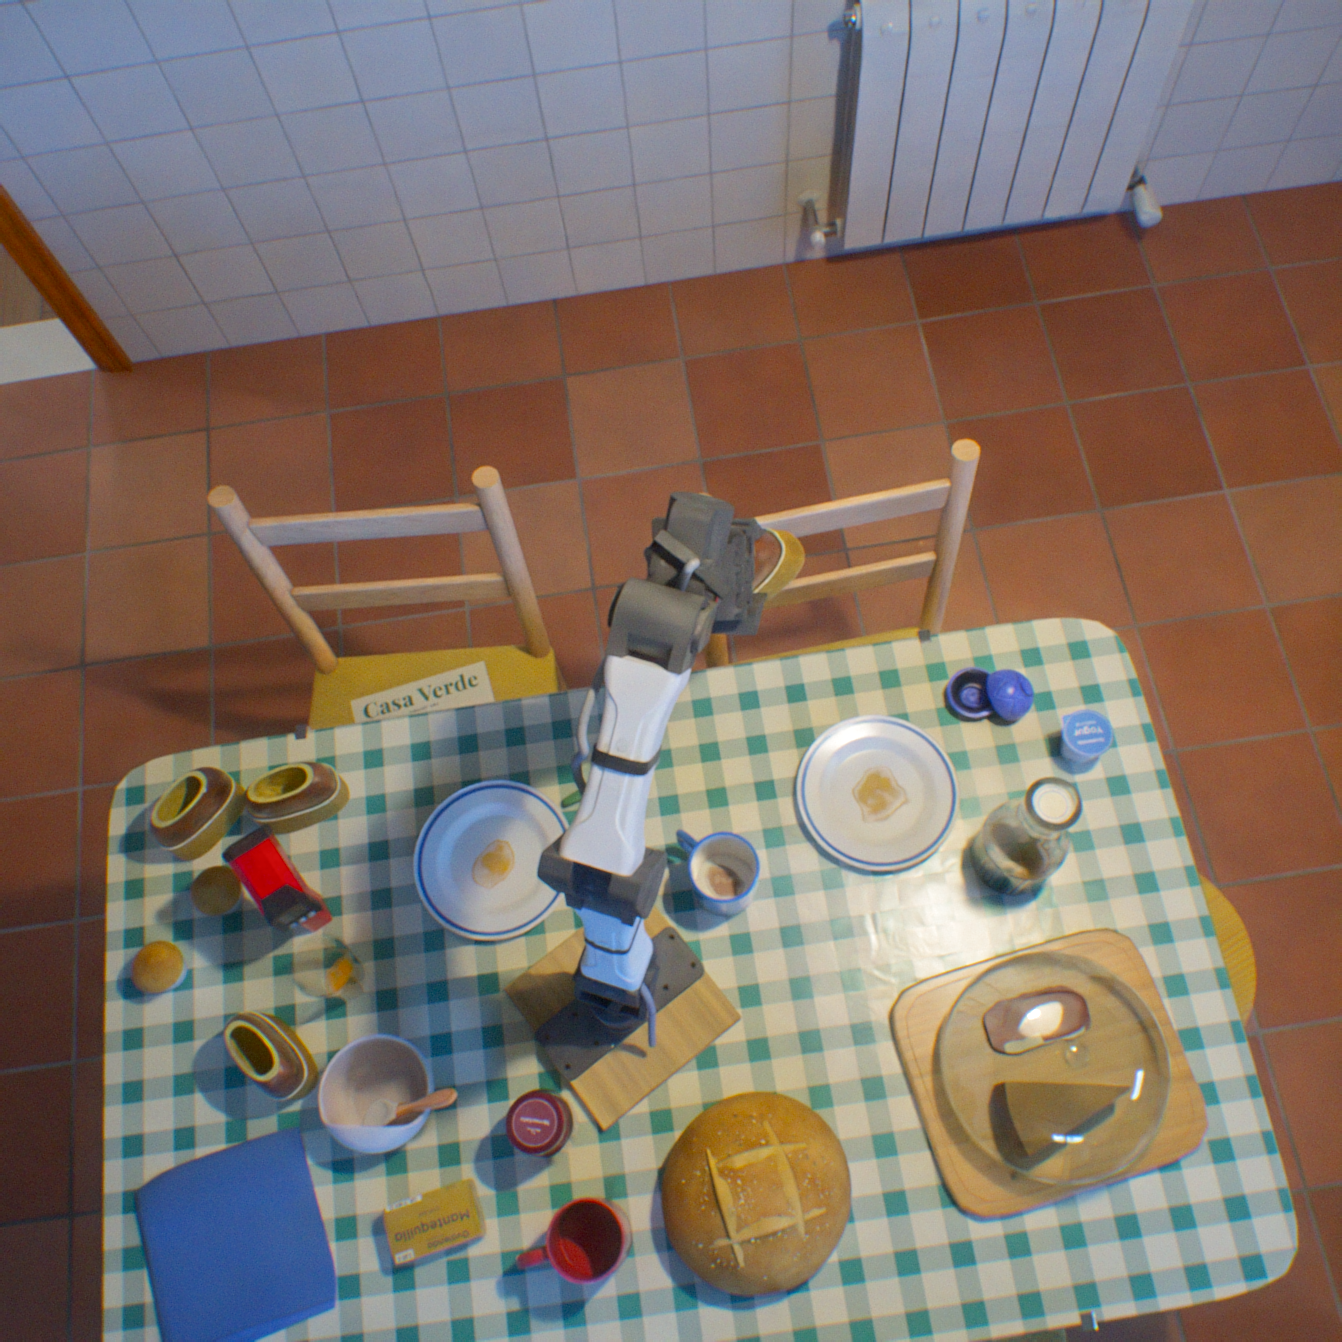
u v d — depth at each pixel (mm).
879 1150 1449
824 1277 1404
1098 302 2744
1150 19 2173
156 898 1601
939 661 1662
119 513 2680
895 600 2514
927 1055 1467
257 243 2547
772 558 1308
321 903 1559
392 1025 1528
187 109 2226
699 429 2682
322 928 1576
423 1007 1534
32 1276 2141
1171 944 1515
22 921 2369
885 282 2793
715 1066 1491
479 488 1623
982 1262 1401
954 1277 1397
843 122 2474
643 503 2624
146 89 2175
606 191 2552
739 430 2676
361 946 1565
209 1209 1458
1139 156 2675
